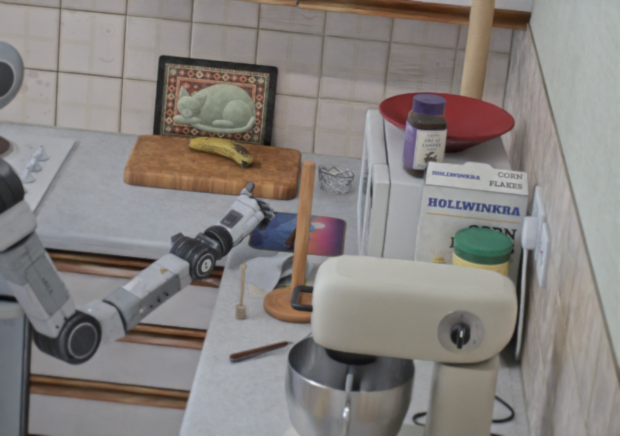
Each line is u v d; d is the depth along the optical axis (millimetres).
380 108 3311
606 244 2210
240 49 3920
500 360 3027
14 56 2923
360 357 2496
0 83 2905
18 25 3930
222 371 2887
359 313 2454
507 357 3041
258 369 2907
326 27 3893
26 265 2908
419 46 3896
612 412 1989
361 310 2453
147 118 3984
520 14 3541
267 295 3157
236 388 2833
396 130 3401
